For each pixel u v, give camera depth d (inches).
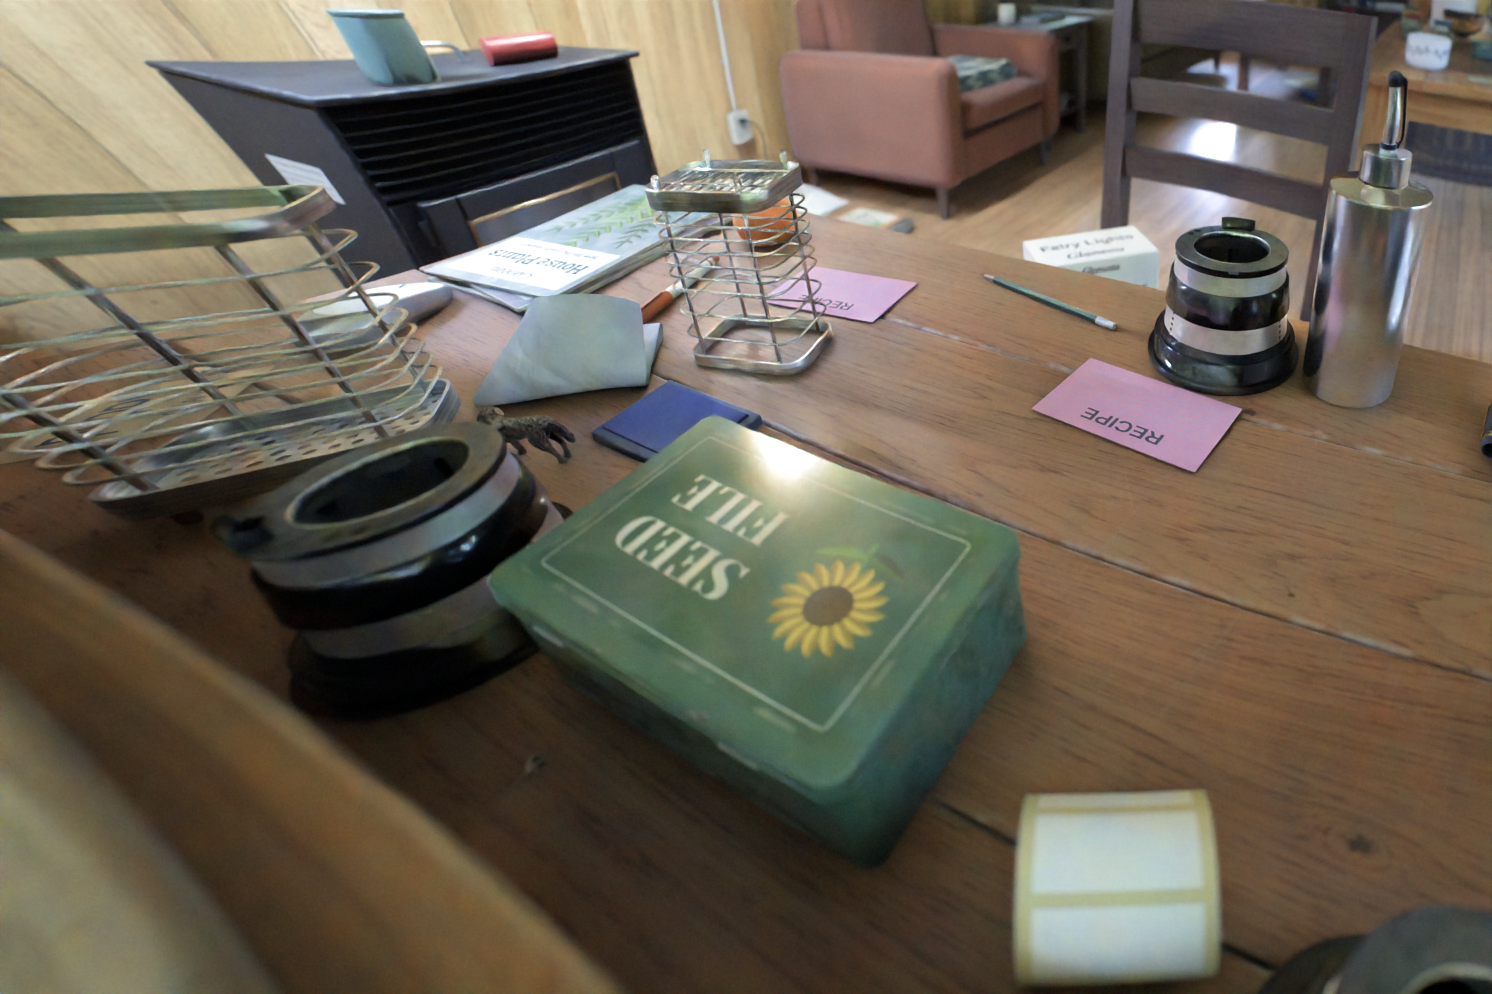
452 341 22.05
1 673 9.05
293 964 6.65
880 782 9.23
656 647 9.69
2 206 14.04
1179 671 13.09
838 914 9.15
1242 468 18.23
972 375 21.52
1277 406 20.52
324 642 11.07
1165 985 8.58
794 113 106.75
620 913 9.08
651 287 25.85
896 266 27.74
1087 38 144.51
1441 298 88.43
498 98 51.16
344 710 11.26
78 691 9.02
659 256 28.18
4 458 17.11
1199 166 44.63
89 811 7.17
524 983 6.36
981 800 10.74
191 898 6.80
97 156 53.15
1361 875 9.77
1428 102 66.78
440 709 11.45
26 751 7.67
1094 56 145.64
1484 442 18.38
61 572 10.65
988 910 9.30
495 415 16.46
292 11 58.43
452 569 11.33
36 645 9.61
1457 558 15.50
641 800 10.30
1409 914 6.59
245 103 46.53
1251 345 20.78
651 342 21.73
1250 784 11.11
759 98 106.25
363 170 45.22
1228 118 42.85
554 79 55.18
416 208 48.05
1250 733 11.95
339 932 6.79
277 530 10.59
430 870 7.11
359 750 10.94
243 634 12.80
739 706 9.03
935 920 9.15
